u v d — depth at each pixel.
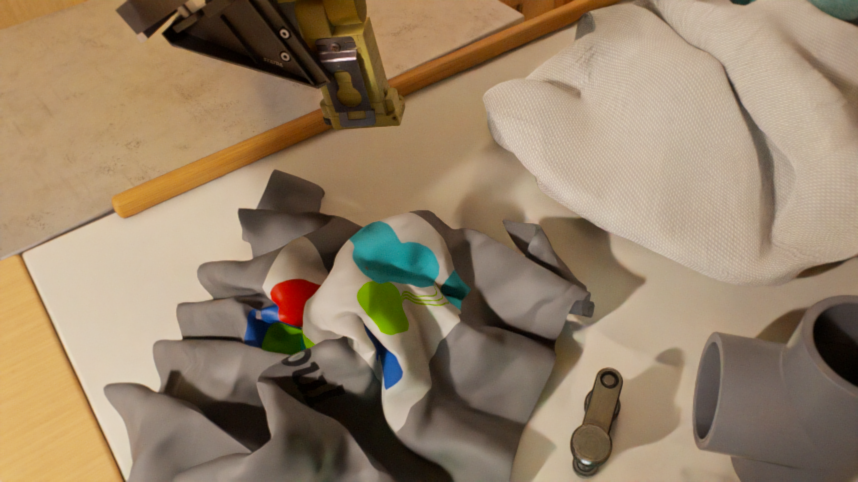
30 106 0.709
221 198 0.562
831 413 0.324
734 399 0.346
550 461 0.412
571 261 0.514
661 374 0.450
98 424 0.436
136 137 0.675
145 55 0.768
